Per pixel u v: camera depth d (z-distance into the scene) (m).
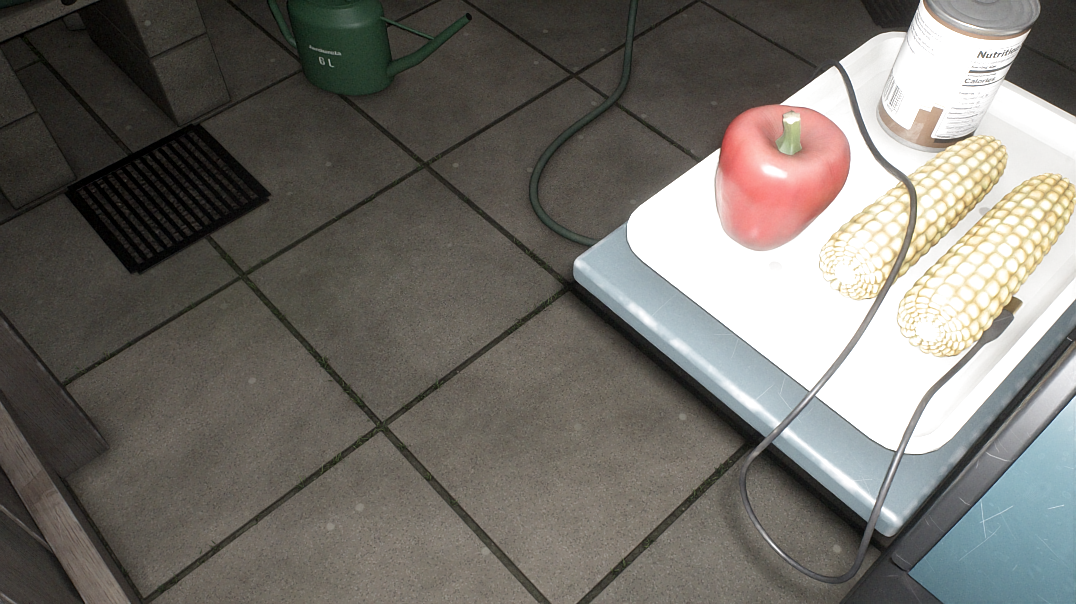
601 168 1.919
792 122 0.536
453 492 1.459
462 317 1.674
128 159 1.917
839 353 0.552
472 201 1.857
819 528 1.425
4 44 2.161
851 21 2.245
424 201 1.854
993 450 0.377
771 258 0.598
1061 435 0.358
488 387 1.581
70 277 1.725
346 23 1.902
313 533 1.414
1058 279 0.586
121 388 1.573
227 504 1.442
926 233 0.566
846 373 0.543
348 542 1.405
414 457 1.501
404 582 1.367
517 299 1.700
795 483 1.473
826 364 0.547
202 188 1.871
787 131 0.545
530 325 1.664
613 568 1.384
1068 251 0.604
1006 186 0.641
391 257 1.761
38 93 2.052
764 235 0.572
